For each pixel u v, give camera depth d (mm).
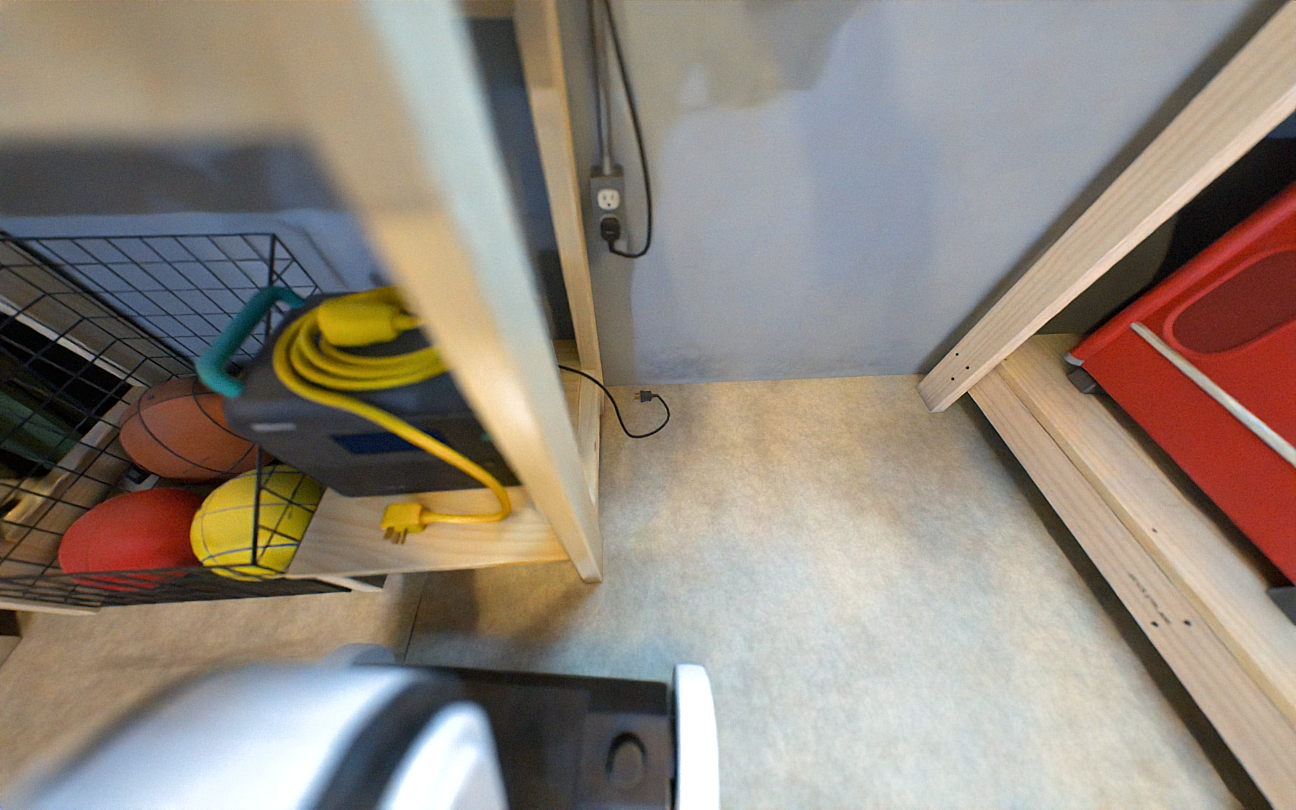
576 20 464
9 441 765
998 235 742
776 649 689
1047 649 693
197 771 154
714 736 469
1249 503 577
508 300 216
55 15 99
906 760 601
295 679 201
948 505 858
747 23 475
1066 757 605
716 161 603
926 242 745
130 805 142
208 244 662
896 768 595
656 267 755
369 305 468
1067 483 734
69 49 104
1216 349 606
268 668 212
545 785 445
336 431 468
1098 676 669
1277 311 548
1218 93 507
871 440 960
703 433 968
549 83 436
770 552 792
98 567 605
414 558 588
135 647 681
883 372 1081
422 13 132
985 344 851
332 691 193
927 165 627
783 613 724
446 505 640
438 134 140
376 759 170
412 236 153
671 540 804
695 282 790
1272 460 555
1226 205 719
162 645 683
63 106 114
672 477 893
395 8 115
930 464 921
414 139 127
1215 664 555
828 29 484
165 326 800
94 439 722
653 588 748
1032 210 704
